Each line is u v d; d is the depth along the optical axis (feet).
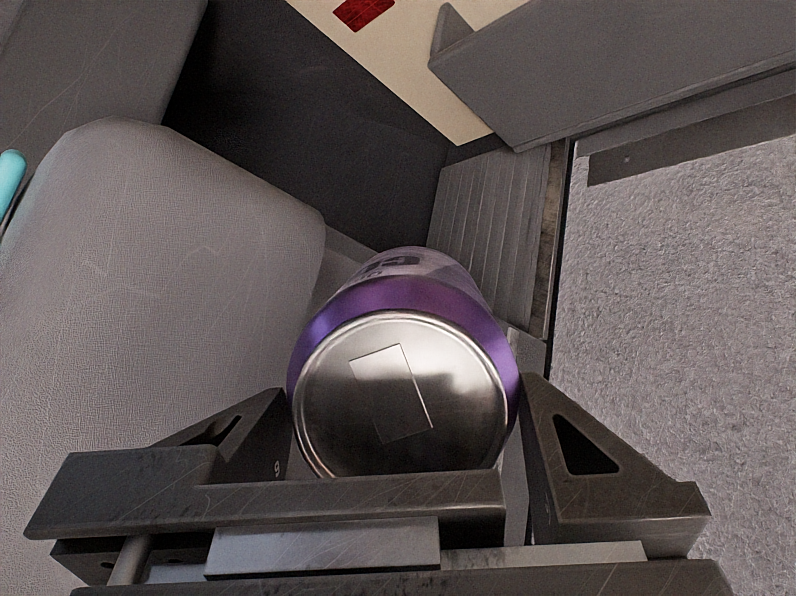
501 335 0.442
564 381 1.520
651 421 1.309
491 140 2.090
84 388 0.585
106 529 0.295
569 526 0.354
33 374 0.562
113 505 0.302
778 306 1.197
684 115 1.529
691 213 1.420
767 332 1.195
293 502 0.293
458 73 1.411
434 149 2.382
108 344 0.605
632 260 1.498
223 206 0.721
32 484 0.546
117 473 0.319
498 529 0.299
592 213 1.652
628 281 1.484
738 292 1.268
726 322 1.264
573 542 0.370
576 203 1.711
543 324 1.555
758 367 1.184
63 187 0.624
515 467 1.399
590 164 1.717
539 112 1.498
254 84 2.215
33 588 0.538
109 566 0.331
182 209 0.679
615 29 1.180
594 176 1.688
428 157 2.358
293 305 0.789
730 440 1.174
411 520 0.287
